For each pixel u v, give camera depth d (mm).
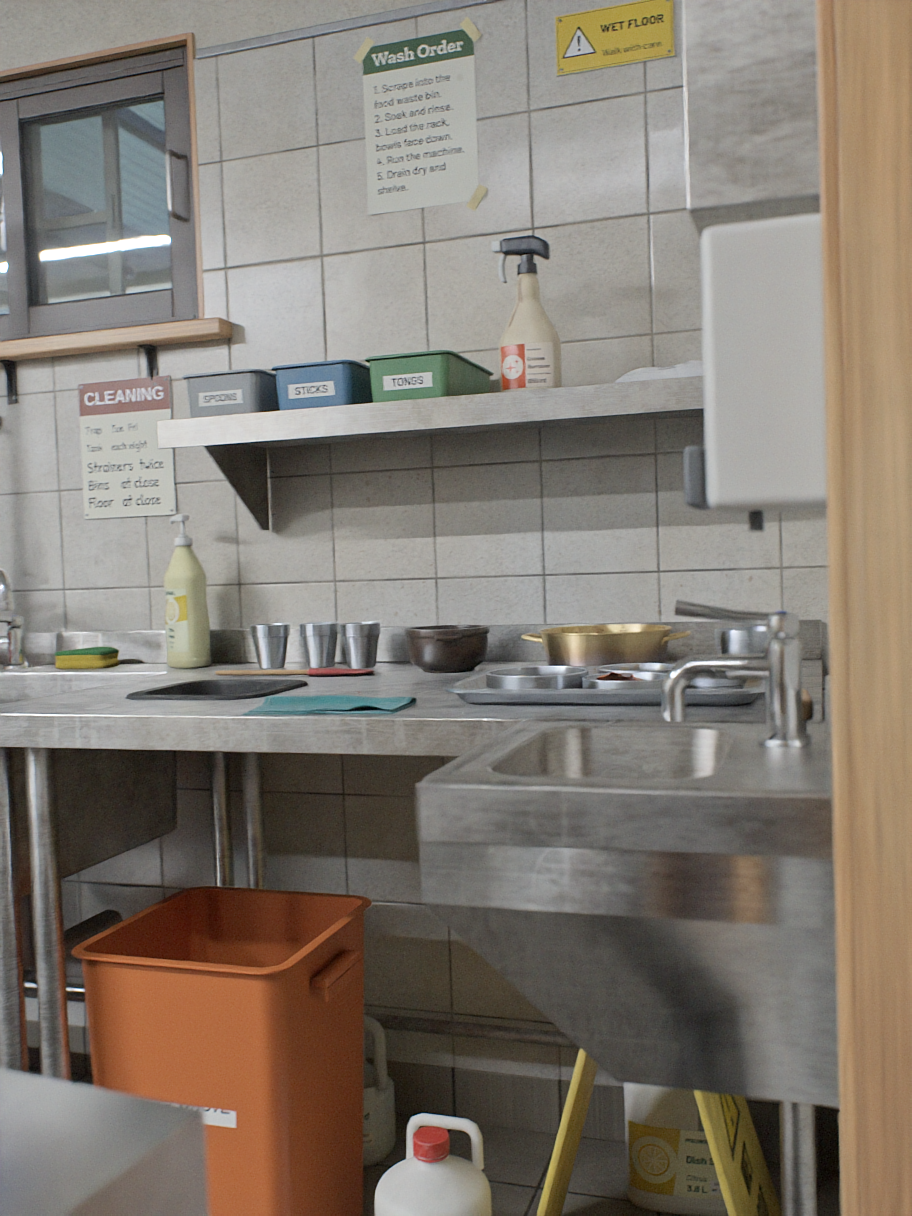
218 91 2116
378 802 2088
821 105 736
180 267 2192
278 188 2088
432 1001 2074
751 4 866
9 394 2290
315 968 1592
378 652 2053
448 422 1721
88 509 2245
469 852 895
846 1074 762
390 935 2094
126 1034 1561
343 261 2055
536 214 1940
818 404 804
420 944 2076
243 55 2096
